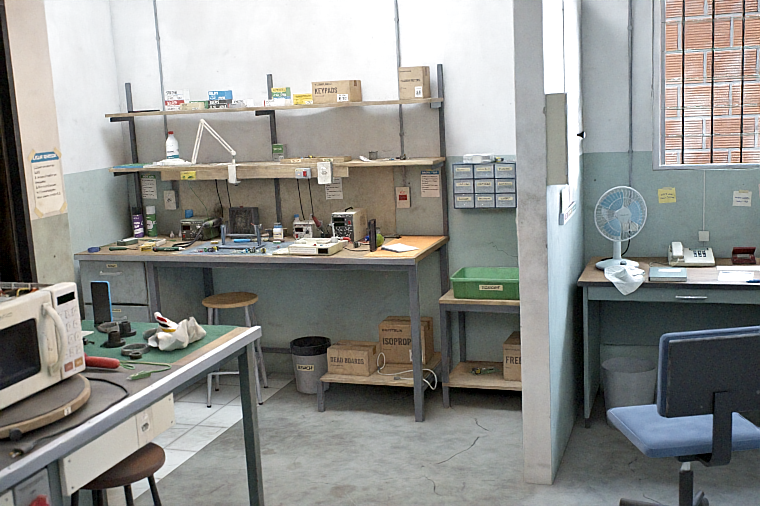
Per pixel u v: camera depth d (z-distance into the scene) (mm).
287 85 5276
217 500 3891
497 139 4940
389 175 5163
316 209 5346
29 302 2300
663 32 4610
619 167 4761
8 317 2230
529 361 3807
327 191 5301
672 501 3667
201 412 4994
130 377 2598
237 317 5664
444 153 5018
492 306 4687
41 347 2344
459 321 5162
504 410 4785
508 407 4826
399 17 4991
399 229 5215
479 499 3774
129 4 5510
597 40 4681
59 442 2150
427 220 5151
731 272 4307
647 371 4347
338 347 4925
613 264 4484
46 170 3213
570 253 4360
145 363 2755
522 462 4119
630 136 4698
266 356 5648
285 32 5220
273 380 5488
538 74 3582
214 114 5461
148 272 5044
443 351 4816
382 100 5064
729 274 4268
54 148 3248
